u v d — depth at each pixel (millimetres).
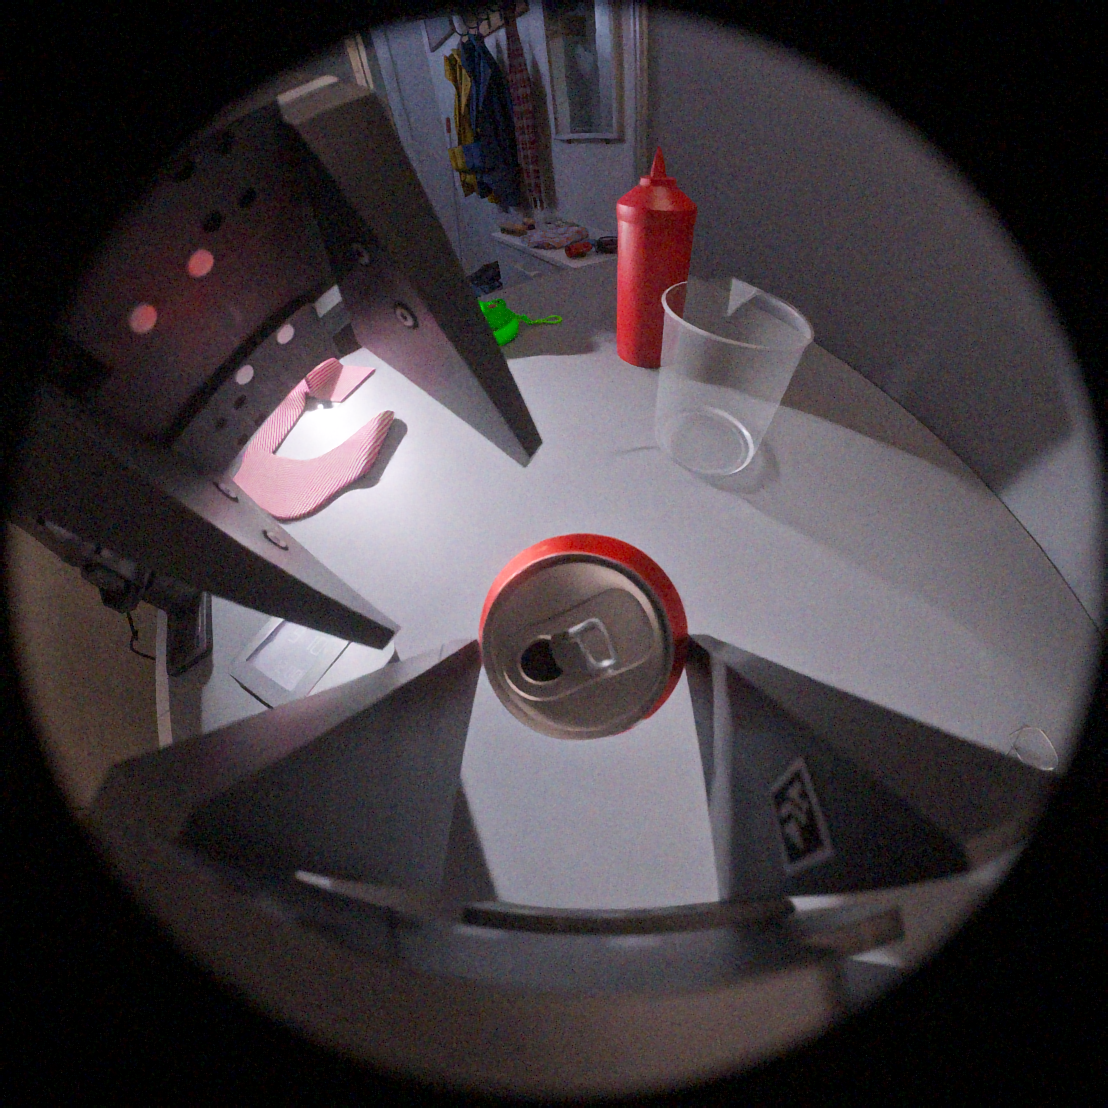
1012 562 233
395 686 64
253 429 84
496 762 220
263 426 440
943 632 218
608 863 182
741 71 218
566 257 864
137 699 341
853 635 232
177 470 53
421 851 61
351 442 378
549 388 396
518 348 448
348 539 320
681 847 182
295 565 71
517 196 1215
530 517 311
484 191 1230
